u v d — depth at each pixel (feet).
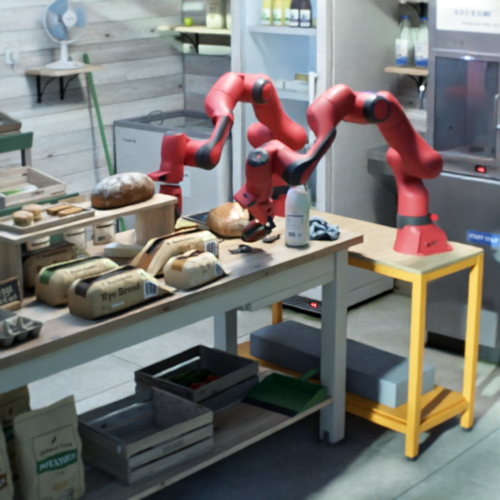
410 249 12.925
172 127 19.572
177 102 21.781
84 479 11.268
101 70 20.134
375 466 12.867
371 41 17.513
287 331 15.088
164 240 11.477
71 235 12.203
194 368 14.036
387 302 18.792
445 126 16.002
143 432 12.339
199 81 21.527
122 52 20.446
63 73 18.355
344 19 16.875
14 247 10.574
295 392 13.454
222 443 12.116
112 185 11.623
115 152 20.757
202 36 21.223
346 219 14.602
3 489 10.136
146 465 11.242
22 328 9.623
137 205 11.786
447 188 15.658
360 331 17.416
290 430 13.893
